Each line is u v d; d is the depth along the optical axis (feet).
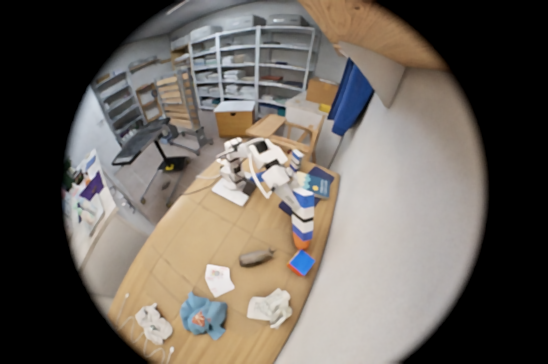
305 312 1.056
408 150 0.593
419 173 0.463
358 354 0.250
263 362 0.727
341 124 2.116
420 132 0.478
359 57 0.744
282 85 6.325
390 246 0.526
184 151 6.511
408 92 0.589
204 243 1.512
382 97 0.913
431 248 0.270
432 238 0.283
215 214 1.763
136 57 4.267
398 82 0.714
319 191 2.027
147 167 5.681
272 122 3.549
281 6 3.242
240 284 1.280
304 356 0.522
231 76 6.855
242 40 5.607
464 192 0.177
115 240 1.299
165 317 0.862
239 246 1.542
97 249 0.909
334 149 4.117
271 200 1.977
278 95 8.153
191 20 4.162
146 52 4.737
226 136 7.359
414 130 0.540
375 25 0.215
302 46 4.342
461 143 0.192
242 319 1.041
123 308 0.689
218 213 1.776
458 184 0.210
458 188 0.208
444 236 0.228
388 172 0.801
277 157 0.948
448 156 0.270
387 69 0.688
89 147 2.904
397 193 0.629
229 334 0.915
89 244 0.777
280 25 3.682
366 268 0.636
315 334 0.646
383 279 0.453
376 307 0.380
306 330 0.791
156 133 3.509
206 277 1.237
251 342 0.884
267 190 2.077
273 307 1.052
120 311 0.632
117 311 0.609
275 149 0.960
